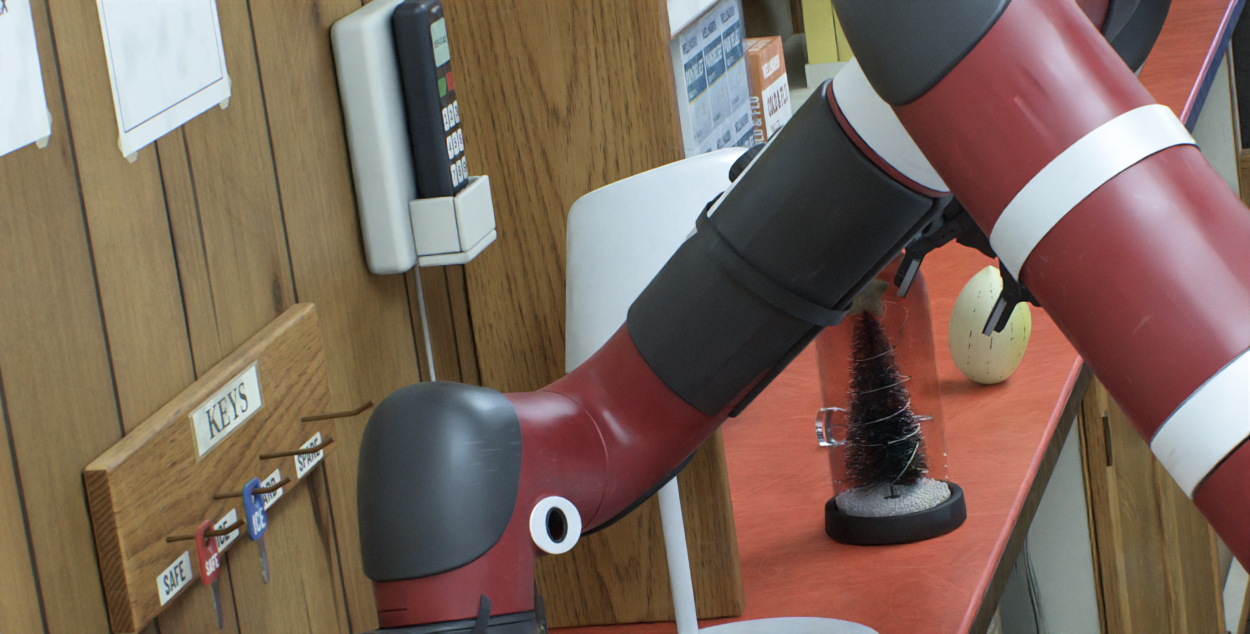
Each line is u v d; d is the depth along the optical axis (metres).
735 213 1.995
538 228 2.629
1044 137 1.714
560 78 2.596
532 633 1.974
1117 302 1.696
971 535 2.809
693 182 2.400
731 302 2.000
